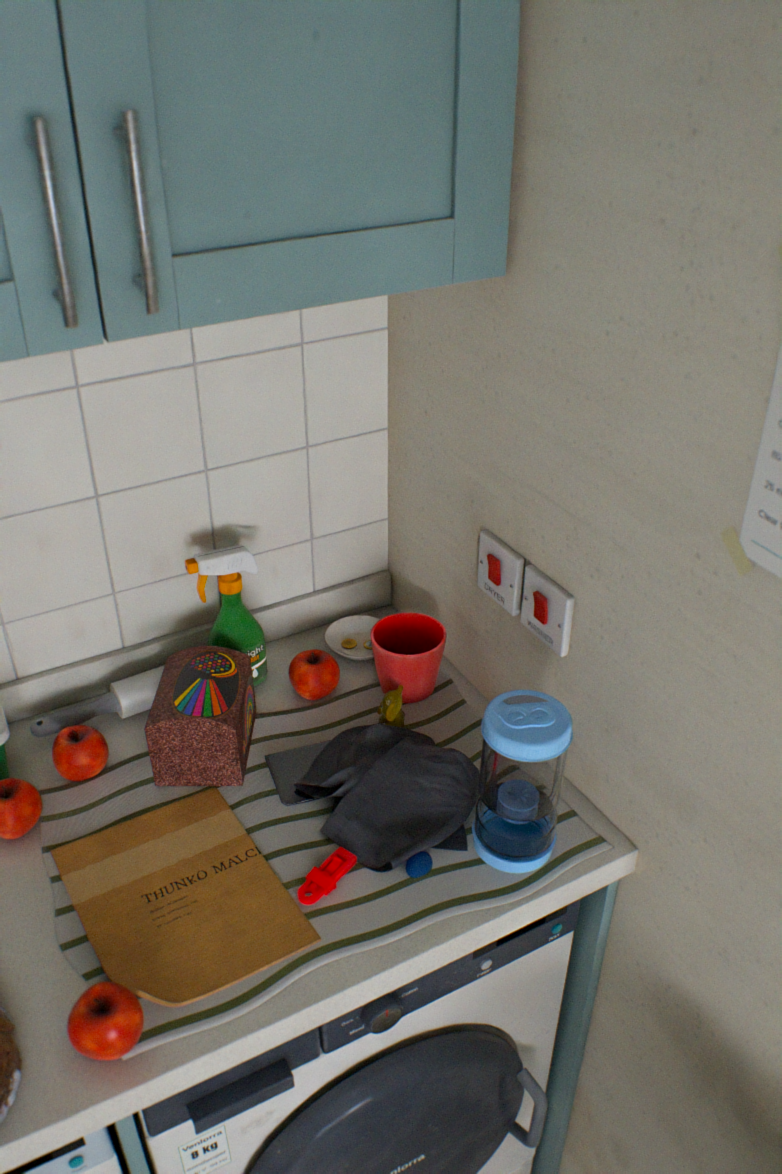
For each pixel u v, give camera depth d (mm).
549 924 1267
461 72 949
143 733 1359
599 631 1137
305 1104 1217
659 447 965
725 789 1013
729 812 1017
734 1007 1095
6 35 750
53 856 1166
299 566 1514
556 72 945
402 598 1587
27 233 830
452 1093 1270
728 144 792
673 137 840
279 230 947
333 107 913
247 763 1308
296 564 1509
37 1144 900
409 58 925
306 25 865
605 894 1240
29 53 764
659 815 1128
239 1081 1094
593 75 903
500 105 986
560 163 977
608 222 941
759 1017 1060
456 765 1239
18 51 760
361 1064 1234
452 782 1226
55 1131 903
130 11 784
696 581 970
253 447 1374
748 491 878
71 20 767
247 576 1475
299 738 1349
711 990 1126
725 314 845
